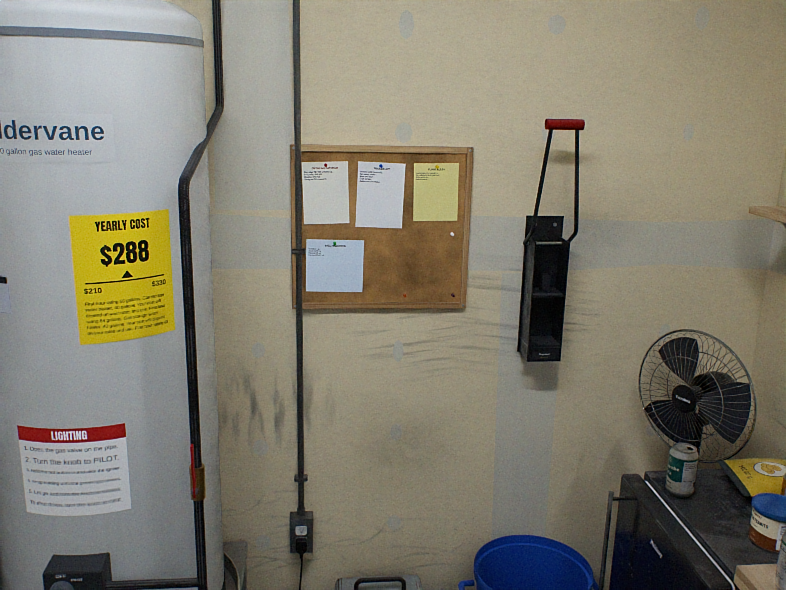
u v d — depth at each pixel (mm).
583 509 2487
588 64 2119
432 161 2132
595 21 2091
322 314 2228
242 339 2224
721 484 1947
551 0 2065
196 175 1664
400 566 2474
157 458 1685
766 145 2231
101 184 1487
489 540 2482
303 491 2346
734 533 1730
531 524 2482
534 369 2341
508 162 2168
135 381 1614
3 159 1449
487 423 2373
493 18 2062
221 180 2100
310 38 2029
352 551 2442
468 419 2363
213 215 2123
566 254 2172
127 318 1573
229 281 2176
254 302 2199
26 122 1427
